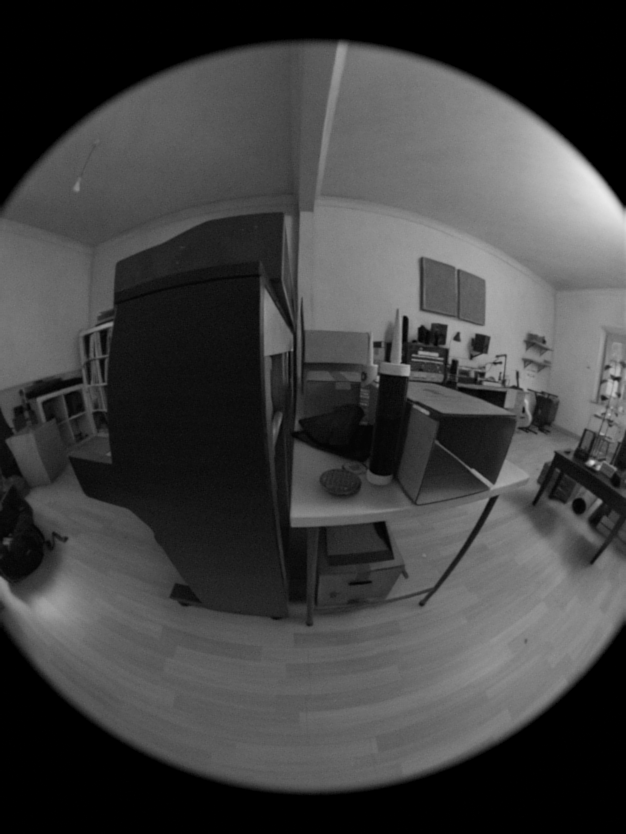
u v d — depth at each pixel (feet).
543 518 2.735
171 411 0.965
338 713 0.743
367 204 5.635
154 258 0.929
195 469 1.083
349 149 2.906
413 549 2.987
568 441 6.363
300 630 1.797
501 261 6.387
